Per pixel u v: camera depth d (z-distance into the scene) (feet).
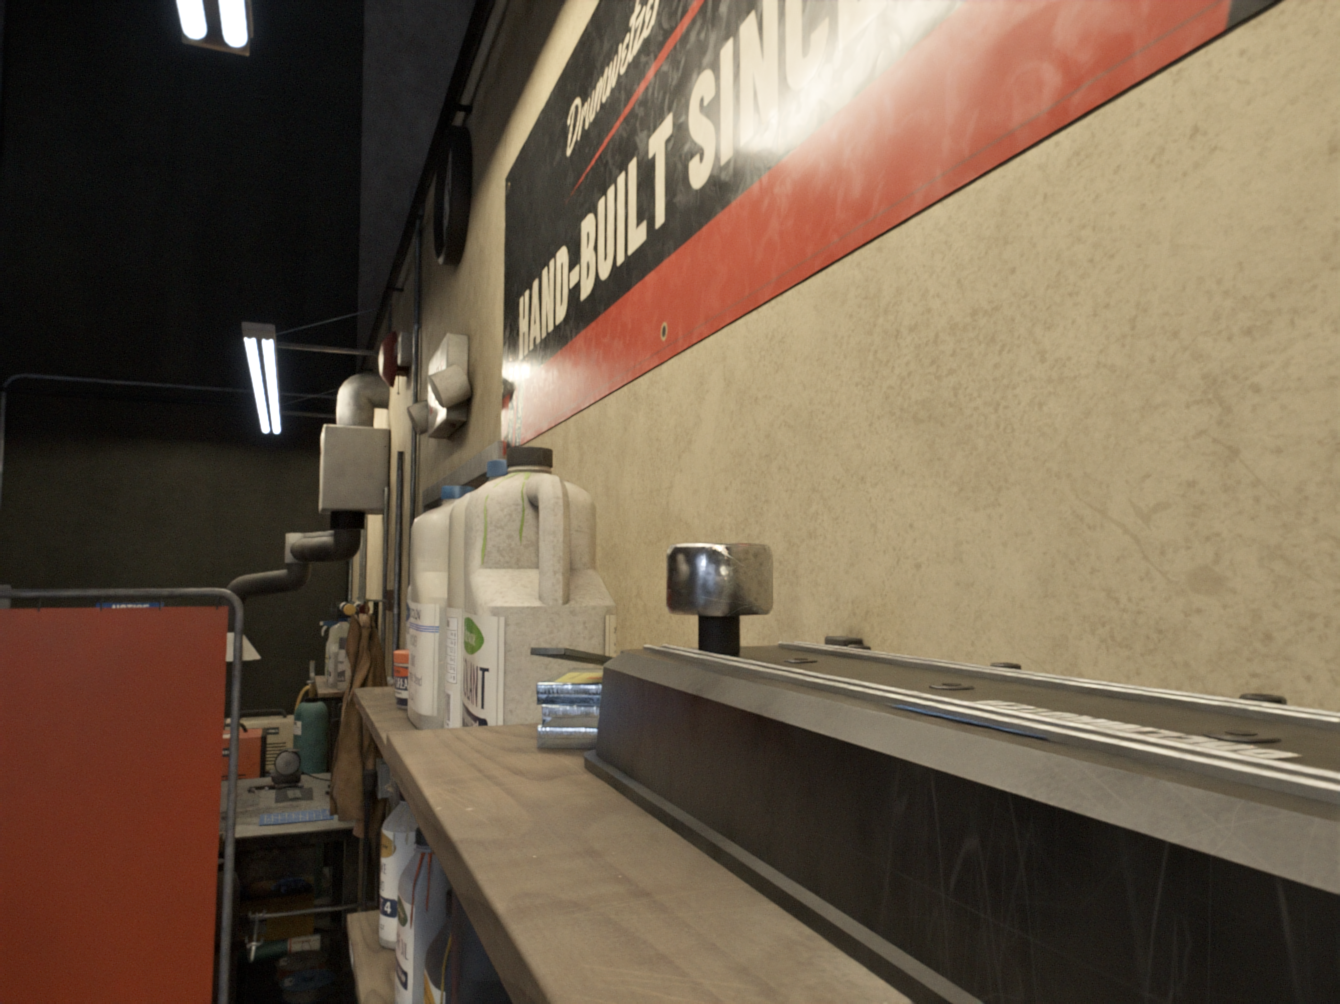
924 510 1.925
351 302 21.131
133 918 8.798
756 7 2.710
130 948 8.774
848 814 0.874
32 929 8.512
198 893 9.004
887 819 0.816
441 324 8.598
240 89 20.598
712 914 0.929
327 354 20.864
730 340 2.817
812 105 2.392
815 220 2.360
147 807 8.899
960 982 0.710
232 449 20.026
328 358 20.866
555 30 4.928
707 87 3.023
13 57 19.082
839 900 0.875
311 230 20.927
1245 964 0.504
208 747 9.118
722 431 2.851
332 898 14.933
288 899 13.767
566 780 1.544
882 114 2.101
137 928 8.804
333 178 21.180
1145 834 0.569
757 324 2.654
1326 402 1.185
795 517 2.419
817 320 2.346
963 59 1.848
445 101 7.214
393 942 4.576
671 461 3.231
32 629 8.664
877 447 2.087
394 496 12.188
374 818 11.322
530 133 5.386
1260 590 1.257
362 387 13.055
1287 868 0.491
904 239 2.018
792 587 2.423
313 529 20.502
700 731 1.217
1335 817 0.505
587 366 4.189
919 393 1.952
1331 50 1.196
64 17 19.464
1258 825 0.523
